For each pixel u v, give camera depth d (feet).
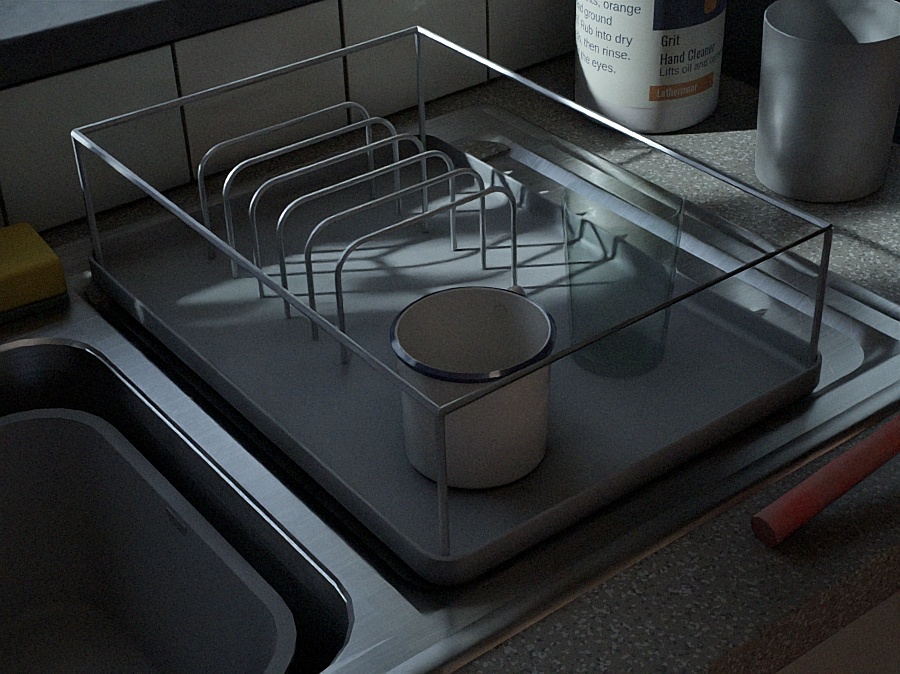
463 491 2.711
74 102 3.480
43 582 3.257
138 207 3.689
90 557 3.226
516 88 4.239
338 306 2.990
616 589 2.490
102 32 3.425
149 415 2.990
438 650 2.366
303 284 3.340
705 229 3.501
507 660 2.361
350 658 2.364
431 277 3.352
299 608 2.666
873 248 3.417
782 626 2.434
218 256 3.454
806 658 2.831
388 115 4.086
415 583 2.535
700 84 3.914
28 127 3.436
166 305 3.278
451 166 3.326
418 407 2.642
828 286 3.269
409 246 3.473
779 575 2.510
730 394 2.945
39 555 3.232
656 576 2.515
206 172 3.788
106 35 3.434
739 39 4.382
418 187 3.138
